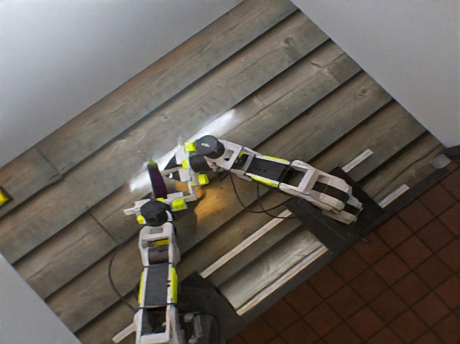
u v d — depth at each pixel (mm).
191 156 1050
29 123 1107
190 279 1168
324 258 1205
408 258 1940
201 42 1280
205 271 1176
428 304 1915
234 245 1205
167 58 1273
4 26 739
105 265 1198
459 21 812
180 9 1091
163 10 1041
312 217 1190
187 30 1227
